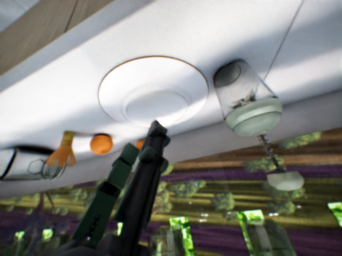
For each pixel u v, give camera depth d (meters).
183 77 0.230
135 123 0.332
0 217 0.735
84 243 0.053
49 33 0.303
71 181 0.638
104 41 0.165
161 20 0.154
